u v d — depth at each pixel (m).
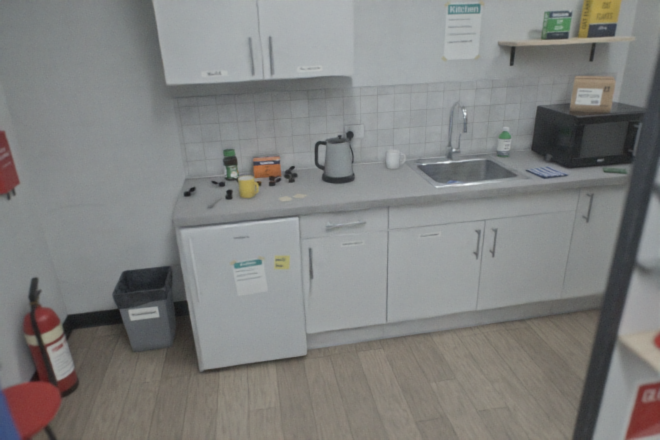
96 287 2.864
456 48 2.707
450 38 2.679
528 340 2.688
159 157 2.643
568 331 2.752
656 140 1.224
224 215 2.186
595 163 2.638
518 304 2.747
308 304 2.494
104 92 2.469
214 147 2.668
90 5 2.313
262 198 2.360
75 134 2.521
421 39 2.655
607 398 1.575
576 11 2.751
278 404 2.302
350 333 2.692
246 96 2.595
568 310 2.919
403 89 2.735
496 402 2.268
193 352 2.688
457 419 2.180
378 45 2.625
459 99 2.817
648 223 1.329
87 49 2.381
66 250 2.746
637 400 1.605
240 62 2.232
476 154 2.968
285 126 2.694
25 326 2.234
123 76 2.457
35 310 2.212
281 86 2.616
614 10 2.664
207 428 2.180
